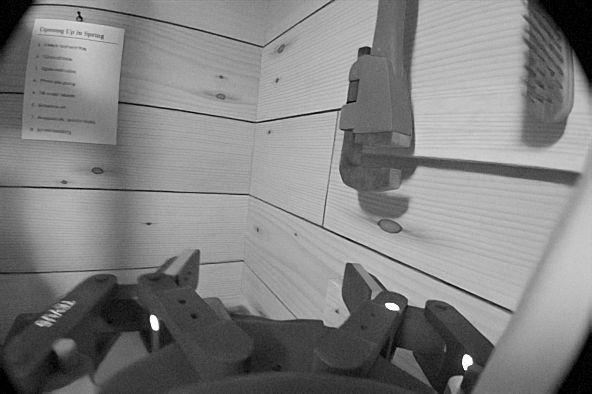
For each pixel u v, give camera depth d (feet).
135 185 1.996
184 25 1.917
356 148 0.983
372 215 1.181
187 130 2.088
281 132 1.914
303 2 1.681
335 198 1.396
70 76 1.647
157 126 1.985
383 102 0.824
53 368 0.200
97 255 1.961
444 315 0.334
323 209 1.482
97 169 1.857
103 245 1.969
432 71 0.932
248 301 2.404
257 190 2.266
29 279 1.763
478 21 0.775
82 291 0.293
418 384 0.219
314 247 1.550
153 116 1.958
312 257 1.566
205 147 2.176
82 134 1.755
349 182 0.972
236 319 0.292
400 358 0.951
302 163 1.672
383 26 0.854
